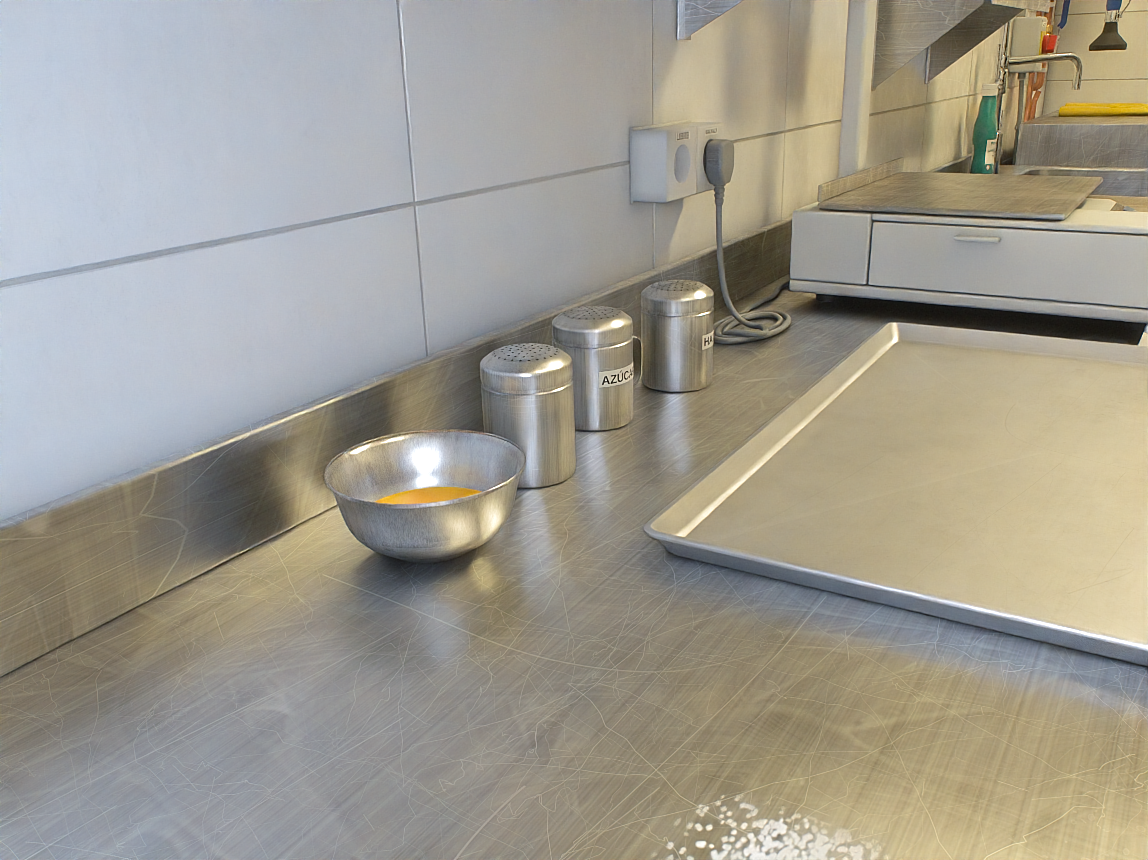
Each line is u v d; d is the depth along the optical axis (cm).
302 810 43.2
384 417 76.3
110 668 54.1
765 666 52.4
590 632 56.1
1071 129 266.8
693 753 46.0
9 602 53.2
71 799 44.4
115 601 58.7
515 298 91.8
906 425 85.2
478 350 85.1
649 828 41.6
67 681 53.1
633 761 45.6
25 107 51.7
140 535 59.5
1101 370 98.0
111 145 56.0
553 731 47.8
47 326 54.5
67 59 53.2
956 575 60.5
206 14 59.8
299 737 48.0
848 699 49.5
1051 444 80.1
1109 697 49.0
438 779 44.9
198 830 42.3
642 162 104.5
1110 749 45.4
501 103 85.4
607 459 80.5
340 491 65.7
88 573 57.0
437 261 81.5
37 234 53.3
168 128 58.9
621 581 61.5
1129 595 57.7
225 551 65.2
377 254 75.5
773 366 103.3
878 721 47.8
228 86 61.9
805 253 126.9
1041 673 51.1
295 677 52.8
